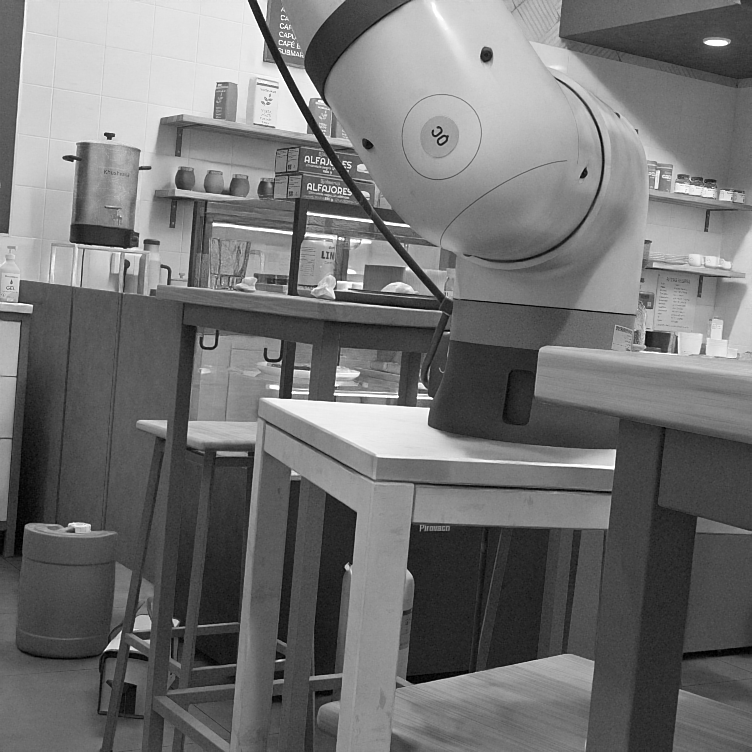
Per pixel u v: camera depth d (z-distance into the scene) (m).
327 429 0.877
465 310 0.937
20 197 5.163
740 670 4.078
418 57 0.742
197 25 5.478
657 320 7.020
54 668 3.475
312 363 1.981
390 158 0.759
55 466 4.719
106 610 3.621
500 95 0.736
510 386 0.916
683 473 0.584
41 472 4.852
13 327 4.664
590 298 0.903
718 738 1.006
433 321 2.028
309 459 0.914
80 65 5.234
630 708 0.605
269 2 5.624
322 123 5.640
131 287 5.444
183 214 5.532
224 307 2.176
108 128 5.322
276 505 1.064
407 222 0.787
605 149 0.832
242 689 1.071
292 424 0.963
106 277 5.383
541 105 0.747
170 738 3.027
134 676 3.145
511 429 0.899
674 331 7.102
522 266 0.856
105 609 3.616
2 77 5.078
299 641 1.992
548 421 0.897
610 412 0.580
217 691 2.509
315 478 0.895
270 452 1.032
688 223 7.074
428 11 0.746
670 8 5.824
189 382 2.406
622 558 0.613
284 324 2.065
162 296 2.388
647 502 0.600
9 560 4.684
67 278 5.297
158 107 5.425
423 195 0.750
